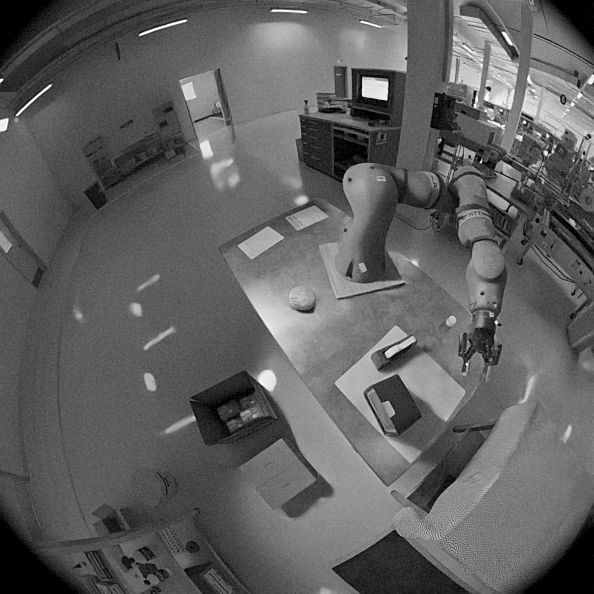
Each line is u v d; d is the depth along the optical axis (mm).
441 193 606
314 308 852
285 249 1066
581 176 982
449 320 661
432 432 520
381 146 2256
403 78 1640
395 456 502
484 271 435
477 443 831
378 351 656
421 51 1001
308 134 2942
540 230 1398
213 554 610
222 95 6041
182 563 510
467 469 552
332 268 948
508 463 387
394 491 901
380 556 616
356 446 542
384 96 1971
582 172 943
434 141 1612
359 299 856
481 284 454
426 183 598
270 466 964
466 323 728
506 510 261
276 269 993
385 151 2352
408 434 534
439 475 783
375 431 561
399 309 808
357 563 607
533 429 423
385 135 2159
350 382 665
